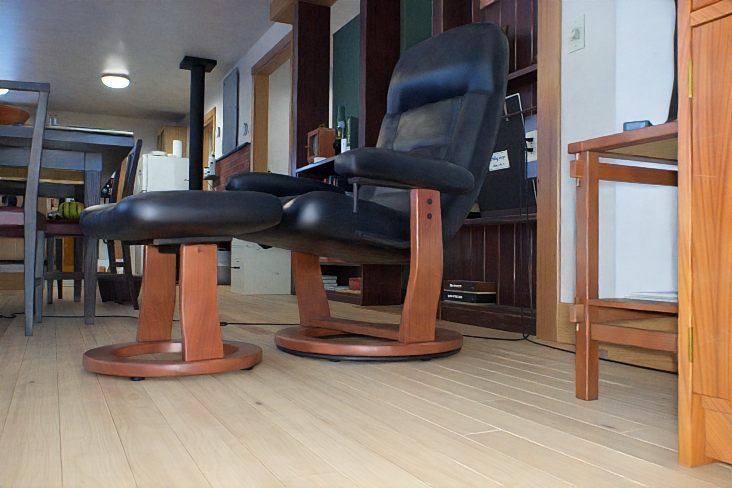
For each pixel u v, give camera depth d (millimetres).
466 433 1036
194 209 1400
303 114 4843
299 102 4830
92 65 7199
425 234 1706
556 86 2229
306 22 4867
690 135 888
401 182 1635
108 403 1219
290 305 3761
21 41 6415
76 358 1745
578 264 1309
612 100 2025
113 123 9782
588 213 1291
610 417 1154
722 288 841
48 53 6787
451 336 1908
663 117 1691
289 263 4883
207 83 7893
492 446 966
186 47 6542
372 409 1194
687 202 889
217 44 6439
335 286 4327
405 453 927
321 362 1725
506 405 1240
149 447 942
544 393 1356
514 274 2651
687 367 883
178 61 7015
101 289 3798
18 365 1625
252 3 5388
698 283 872
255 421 1098
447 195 1874
